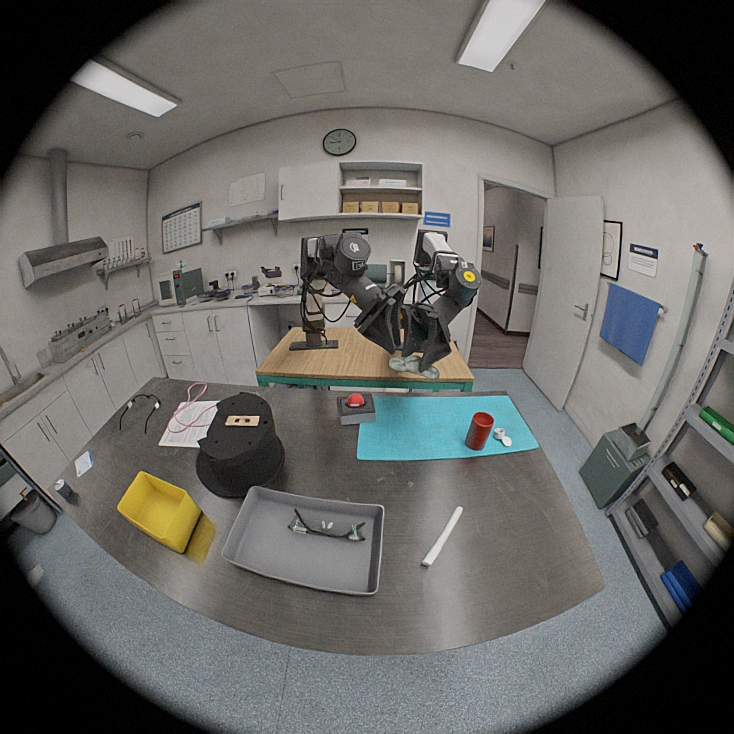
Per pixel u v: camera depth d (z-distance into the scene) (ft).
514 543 1.017
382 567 1.005
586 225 4.379
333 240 1.585
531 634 1.350
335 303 5.997
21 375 1.722
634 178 2.186
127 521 0.854
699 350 1.516
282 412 2.221
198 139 4.796
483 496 1.390
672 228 1.686
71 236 2.860
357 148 5.743
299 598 0.796
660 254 2.232
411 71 2.884
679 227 1.502
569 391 6.319
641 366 3.097
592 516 2.962
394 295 1.612
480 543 1.075
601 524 2.679
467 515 1.275
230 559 0.891
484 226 13.799
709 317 1.240
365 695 0.933
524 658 1.025
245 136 5.302
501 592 0.744
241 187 6.222
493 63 1.879
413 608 0.759
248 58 1.838
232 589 0.752
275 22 1.087
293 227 6.950
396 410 2.265
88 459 1.133
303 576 0.918
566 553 0.817
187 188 5.998
